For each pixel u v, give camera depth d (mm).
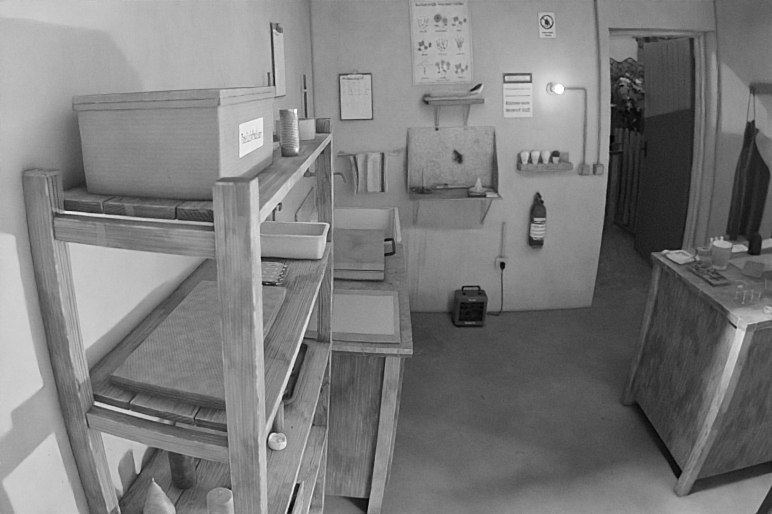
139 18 906
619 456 1322
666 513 926
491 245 2891
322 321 1322
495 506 1295
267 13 1957
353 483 1421
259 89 726
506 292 2872
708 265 1334
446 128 2935
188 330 790
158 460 841
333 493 1448
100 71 775
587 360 2092
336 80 3141
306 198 2808
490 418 1839
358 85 3075
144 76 926
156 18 978
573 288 2713
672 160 2821
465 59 2862
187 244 519
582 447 1461
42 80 631
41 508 522
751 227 1825
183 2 1115
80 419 598
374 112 3080
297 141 900
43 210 575
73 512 587
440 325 2842
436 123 2953
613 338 2226
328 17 3122
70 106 694
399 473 1600
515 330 2605
